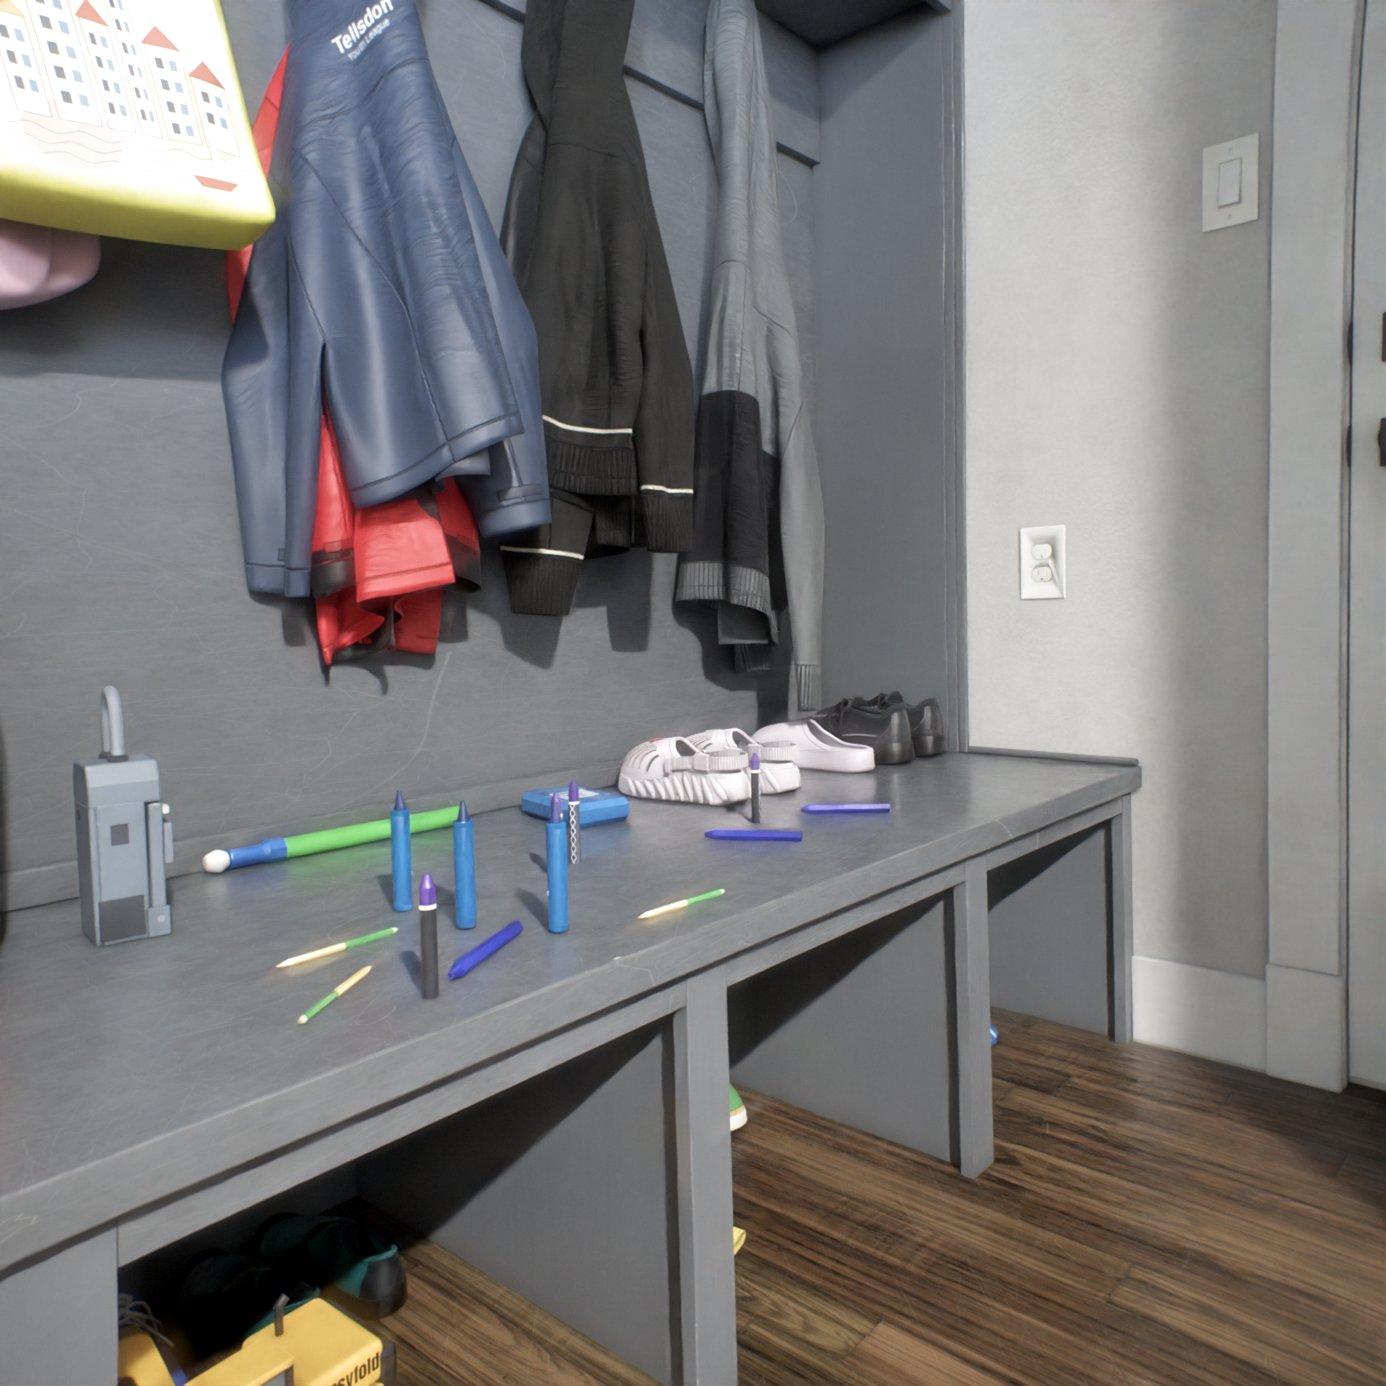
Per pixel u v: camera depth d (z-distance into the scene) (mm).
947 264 1939
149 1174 609
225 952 939
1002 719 1938
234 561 1266
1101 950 1825
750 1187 1387
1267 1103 1581
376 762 1407
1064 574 1843
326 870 1221
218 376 1249
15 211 959
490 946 895
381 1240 1207
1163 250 1715
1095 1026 1841
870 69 2015
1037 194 1841
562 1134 1125
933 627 1996
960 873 1358
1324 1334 1106
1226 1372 1052
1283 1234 1266
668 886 1097
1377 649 1560
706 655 1898
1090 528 1814
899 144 1985
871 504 2068
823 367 2121
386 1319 1158
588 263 1477
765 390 1843
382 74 1215
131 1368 875
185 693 1227
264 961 911
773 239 1815
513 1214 1187
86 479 1148
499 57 1542
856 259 2058
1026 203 1855
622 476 1453
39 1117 642
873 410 2053
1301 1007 1629
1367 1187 1362
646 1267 1053
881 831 1328
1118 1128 1516
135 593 1186
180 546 1220
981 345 1922
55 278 1047
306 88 1218
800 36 2040
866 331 2053
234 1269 1174
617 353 1413
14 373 1098
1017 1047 1788
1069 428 1828
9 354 1095
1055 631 1864
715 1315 1008
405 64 1215
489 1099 1204
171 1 1030
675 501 1497
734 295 1730
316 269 1183
